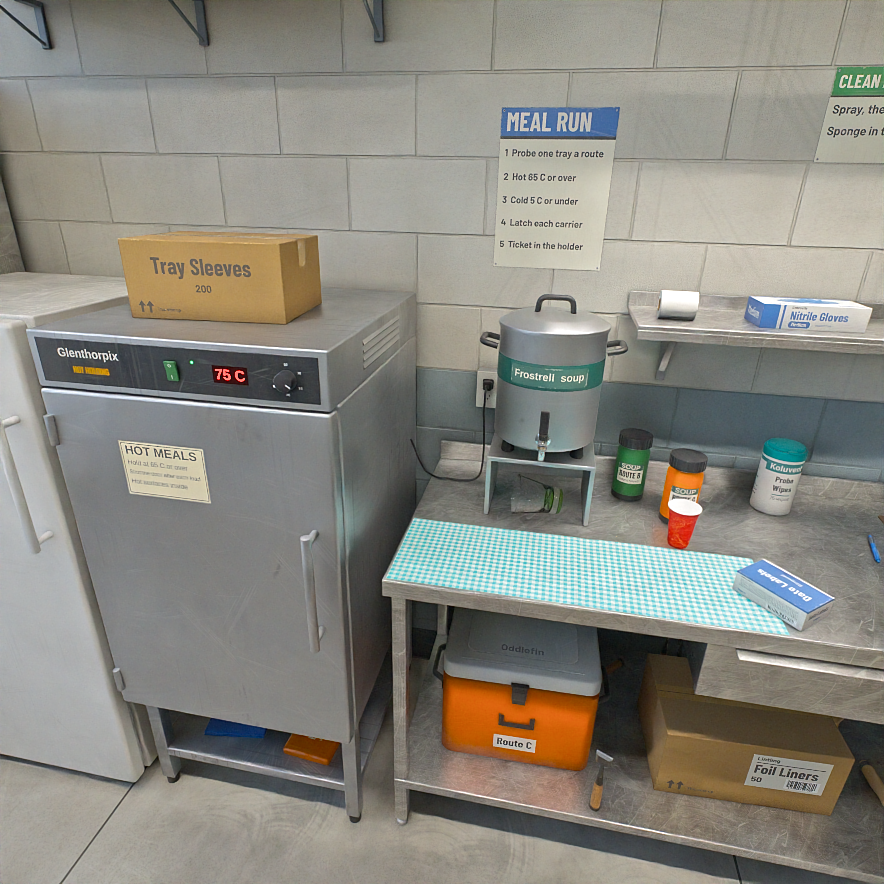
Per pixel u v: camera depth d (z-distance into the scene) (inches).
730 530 61.59
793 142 56.63
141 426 48.68
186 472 49.62
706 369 66.53
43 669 64.84
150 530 53.05
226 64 63.84
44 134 70.92
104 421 49.23
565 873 63.45
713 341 54.67
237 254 48.69
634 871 63.78
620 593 51.41
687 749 60.99
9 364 49.33
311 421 45.31
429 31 58.93
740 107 56.36
